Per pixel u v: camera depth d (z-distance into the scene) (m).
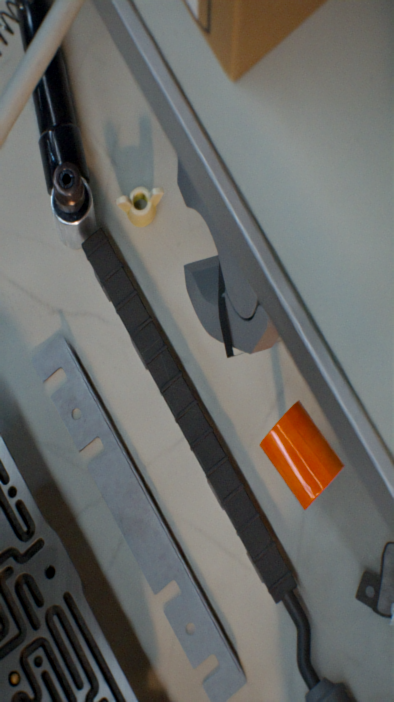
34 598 0.835
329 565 0.889
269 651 0.881
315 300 0.405
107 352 0.918
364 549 0.890
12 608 0.835
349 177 0.411
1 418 0.914
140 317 0.900
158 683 0.881
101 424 0.908
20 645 0.823
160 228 0.931
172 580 0.891
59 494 0.904
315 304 0.405
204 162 0.407
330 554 0.890
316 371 0.401
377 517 0.893
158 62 0.413
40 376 0.915
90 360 0.918
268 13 0.391
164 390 0.891
